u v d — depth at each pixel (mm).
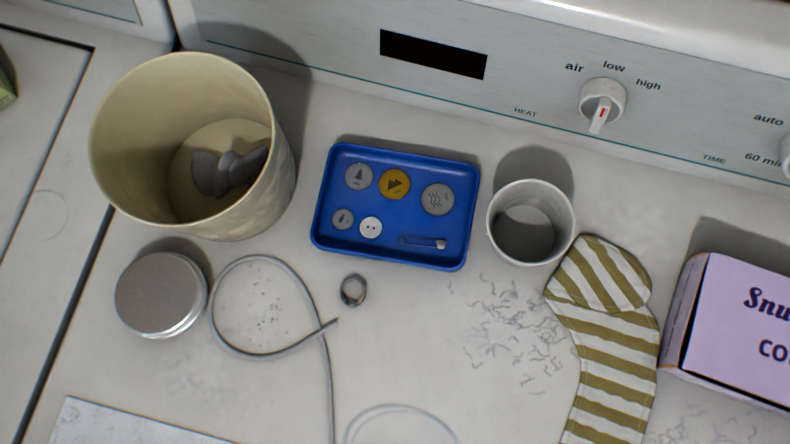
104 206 608
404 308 589
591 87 550
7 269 593
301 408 567
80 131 626
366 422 565
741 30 505
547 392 573
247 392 570
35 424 562
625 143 608
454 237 601
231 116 622
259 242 602
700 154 596
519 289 594
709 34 506
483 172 620
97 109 505
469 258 601
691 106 555
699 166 611
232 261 597
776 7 511
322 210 602
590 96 547
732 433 566
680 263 602
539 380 575
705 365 522
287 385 572
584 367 576
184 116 595
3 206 606
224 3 587
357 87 634
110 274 593
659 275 599
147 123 563
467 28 545
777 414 549
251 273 595
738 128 562
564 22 520
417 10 543
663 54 520
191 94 573
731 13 509
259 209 540
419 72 597
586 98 550
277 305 588
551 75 564
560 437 564
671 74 534
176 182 612
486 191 616
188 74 544
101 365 574
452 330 585
